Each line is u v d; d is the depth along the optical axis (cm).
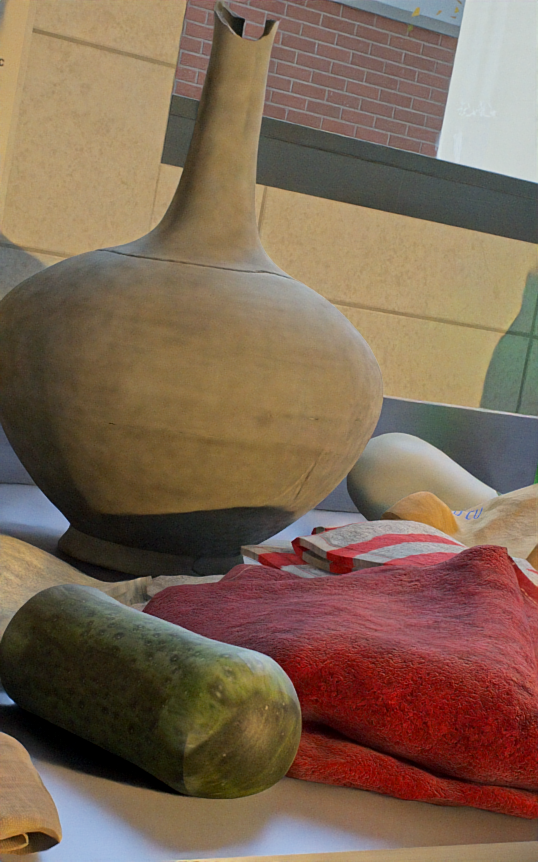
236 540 95.5
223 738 55.5
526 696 61.2
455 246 142.0
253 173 97.8
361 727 61.0
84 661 60.2
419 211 157.0
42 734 62.0
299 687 61.3
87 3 120.0
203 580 80.5
